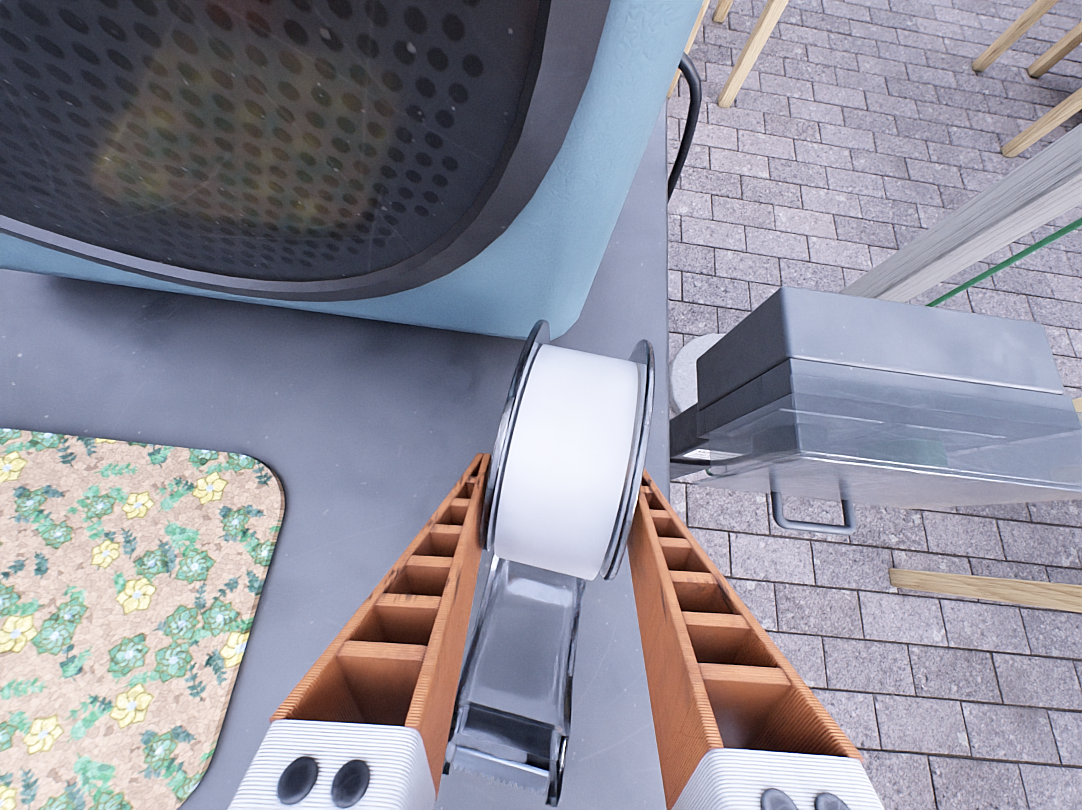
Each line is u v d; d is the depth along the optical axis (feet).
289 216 0.424
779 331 0.956
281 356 0.700
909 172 4.526
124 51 0.285
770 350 0.981
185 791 0.504
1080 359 3.959
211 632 0.556
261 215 0.426
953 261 1.702
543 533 0.331
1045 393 0.952
